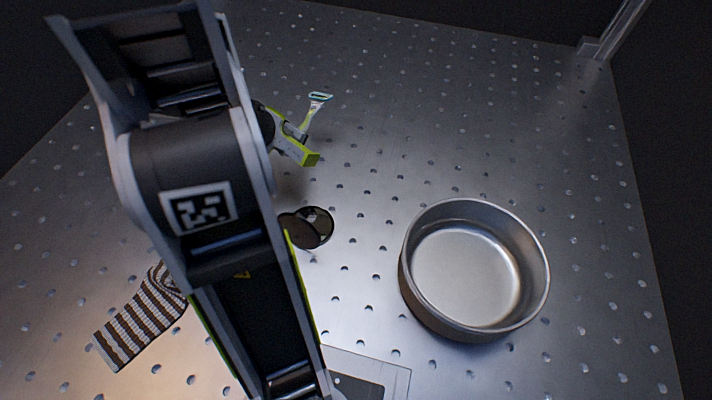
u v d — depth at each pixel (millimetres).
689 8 650
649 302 556
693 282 510
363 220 623
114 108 175
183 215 168
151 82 240
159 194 159
